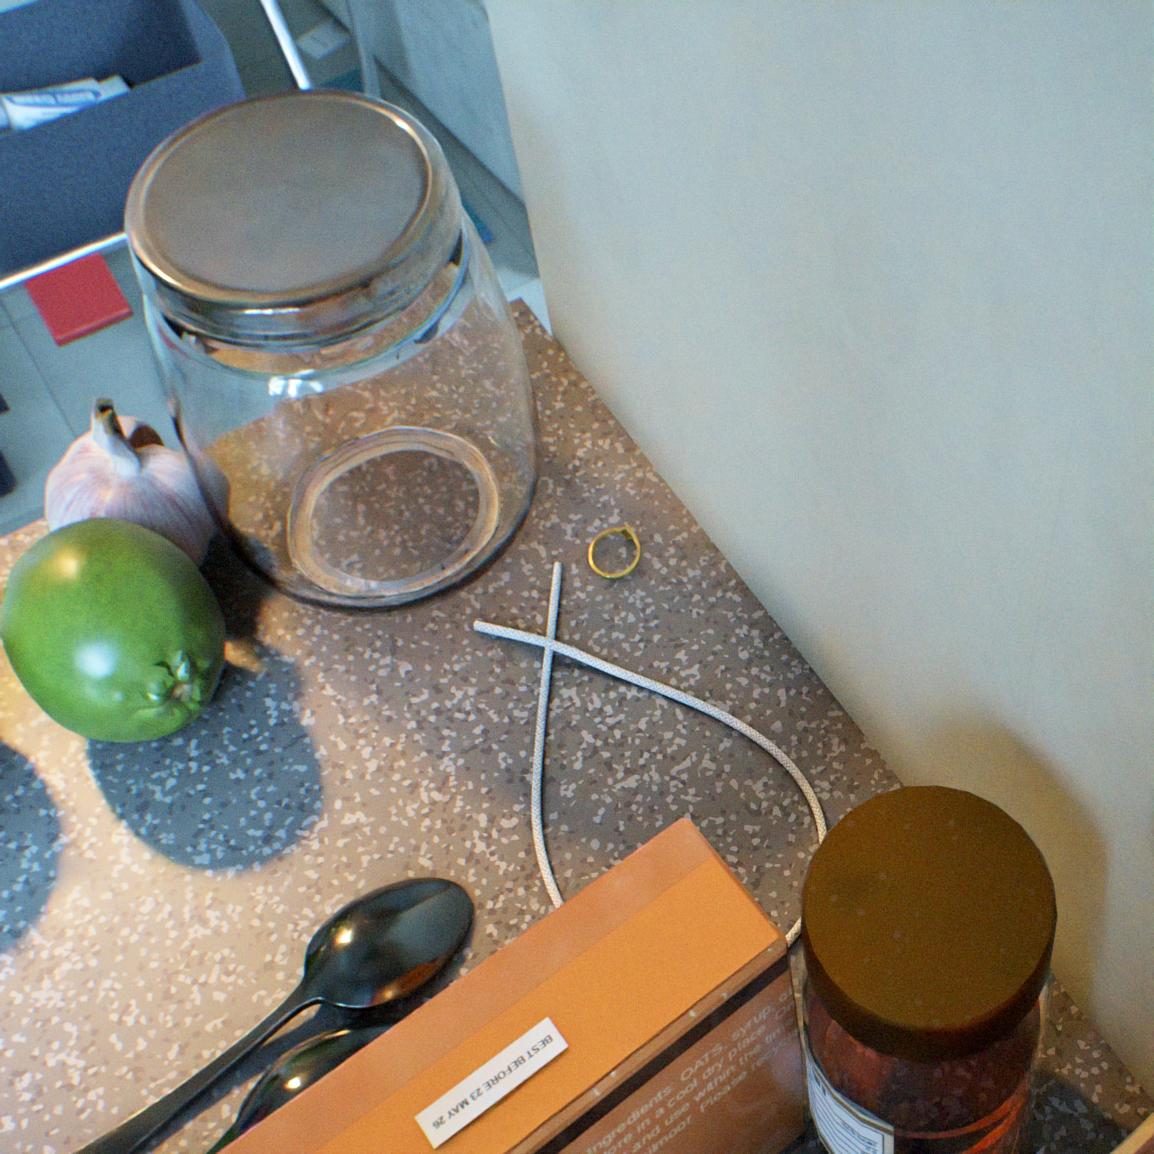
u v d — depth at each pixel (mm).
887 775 531
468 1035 365
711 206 458
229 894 504
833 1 357
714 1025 378
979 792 479
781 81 392
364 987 476
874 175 374
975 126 332
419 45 2166
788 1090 428
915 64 340
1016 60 311
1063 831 442
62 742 533
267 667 551
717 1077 394
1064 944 475
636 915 382
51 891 503
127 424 553
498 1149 350
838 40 362
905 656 481
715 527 576
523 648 557
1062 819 439
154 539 509
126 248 2098
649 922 381
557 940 378
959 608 436
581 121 514
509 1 521
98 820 517
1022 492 380
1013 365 359
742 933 379
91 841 513
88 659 487
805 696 548
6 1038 477
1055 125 309
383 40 2258
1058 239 324
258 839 515
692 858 391
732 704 546
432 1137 351
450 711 543
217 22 2360
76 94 1910
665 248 501
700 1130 404
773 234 432
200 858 510
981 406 379
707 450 548
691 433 554
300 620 562
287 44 1895
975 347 369
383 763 531
